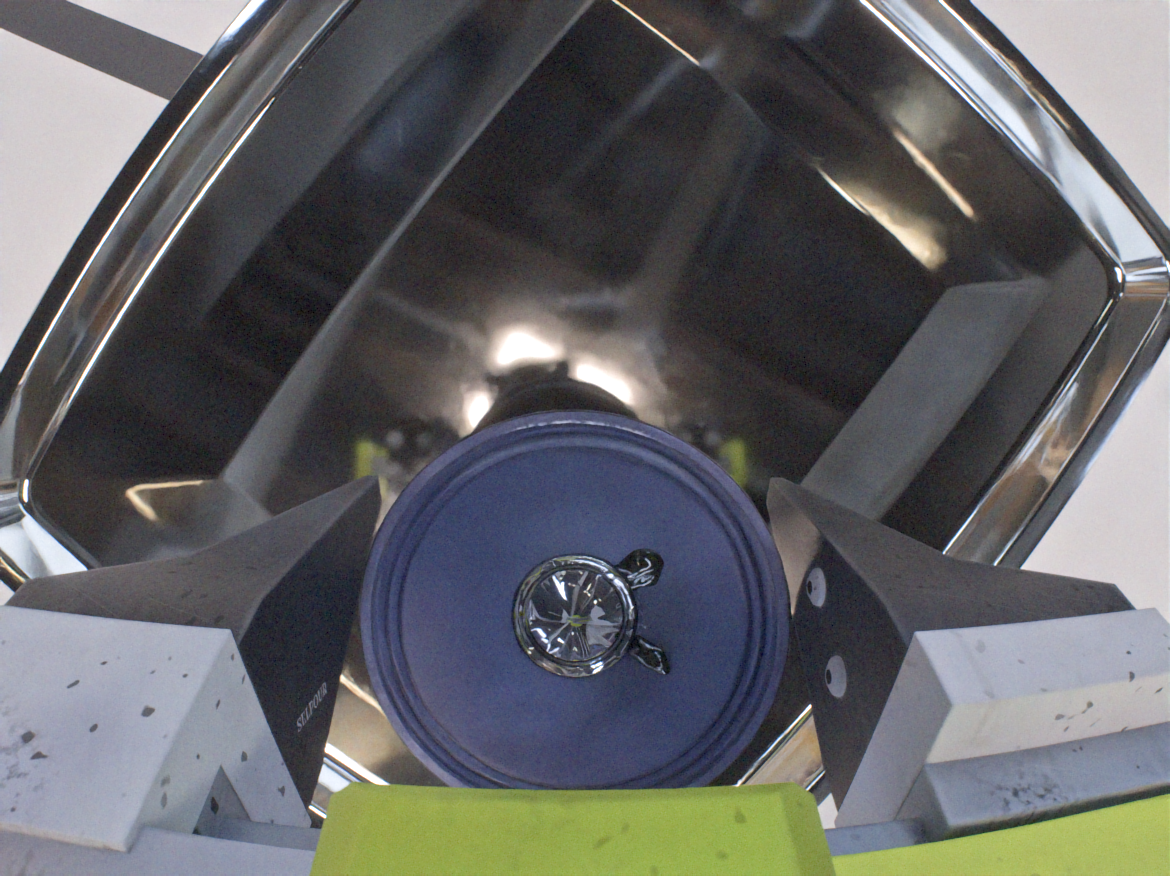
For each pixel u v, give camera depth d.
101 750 0.055
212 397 0.191
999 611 0.079
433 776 0.210
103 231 0.167
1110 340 0.201
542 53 0.183
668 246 0.192
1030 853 0.058
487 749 0.121
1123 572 0.220
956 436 0.207
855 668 0.089
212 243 0.186
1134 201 0.185
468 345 0.192
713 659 0.121
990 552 0.199
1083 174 0.188
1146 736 0.067
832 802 0.222
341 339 0.189
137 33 0.177
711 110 0.188
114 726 0.058
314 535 0.100
